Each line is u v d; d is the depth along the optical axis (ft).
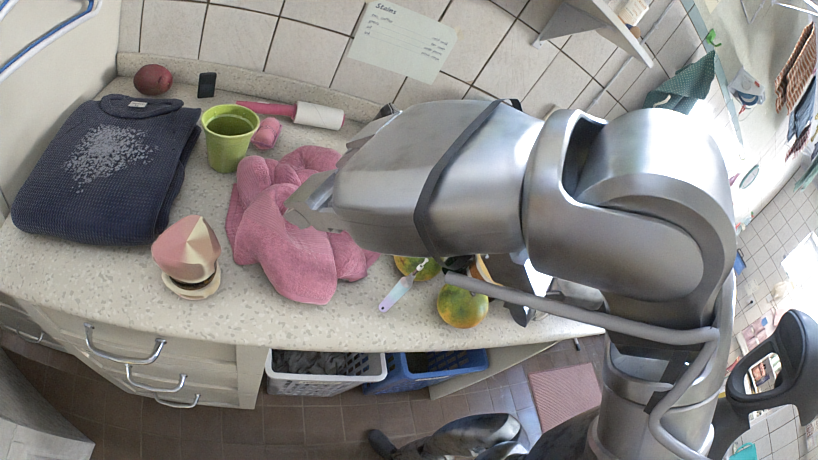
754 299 5.952
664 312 0.257
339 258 1.338
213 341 1.032
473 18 1.847
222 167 1.443
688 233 0.185
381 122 0.612
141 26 1.337
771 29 1.335
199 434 2.617
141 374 1.723
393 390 3.767
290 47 1.831
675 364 0.251
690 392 0.227
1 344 1.469
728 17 1.491
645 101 2.446
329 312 1.303
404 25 1.843
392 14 1.766
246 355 1.397
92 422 1.934
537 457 1.253
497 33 1.954
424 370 4.043
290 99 2.098
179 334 0.964
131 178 1.005
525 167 0.302
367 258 1.556
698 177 0.170
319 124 2.031
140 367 1.582
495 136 0.337
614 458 0.288
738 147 3.261
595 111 2.619
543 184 0.264
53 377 1.874
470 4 1.757
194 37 1.562
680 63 2.103
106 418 2.079
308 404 3.476
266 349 1.350
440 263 0.368
